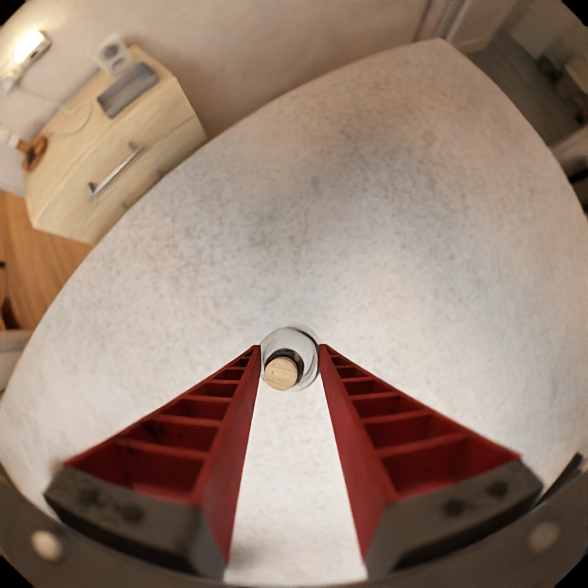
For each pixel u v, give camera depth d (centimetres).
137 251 38.5
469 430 5.5
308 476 36.7
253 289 38.0
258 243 38.3
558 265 37.3
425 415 6.9
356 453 6.2
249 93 99.0
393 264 37.8
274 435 37.1
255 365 13.0
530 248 37.5
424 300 37.6
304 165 38.6
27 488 36.7
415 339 37.4
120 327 38.1
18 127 33.8
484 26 89.9
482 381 36.8
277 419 37.2
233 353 37.7
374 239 38.0
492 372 36.8
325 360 12.9
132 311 38.2
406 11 81.2
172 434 6.9
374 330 37.5
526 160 38.3
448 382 37.0
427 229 38.0
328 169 38.6
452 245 37.8
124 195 60.4
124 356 37.9
